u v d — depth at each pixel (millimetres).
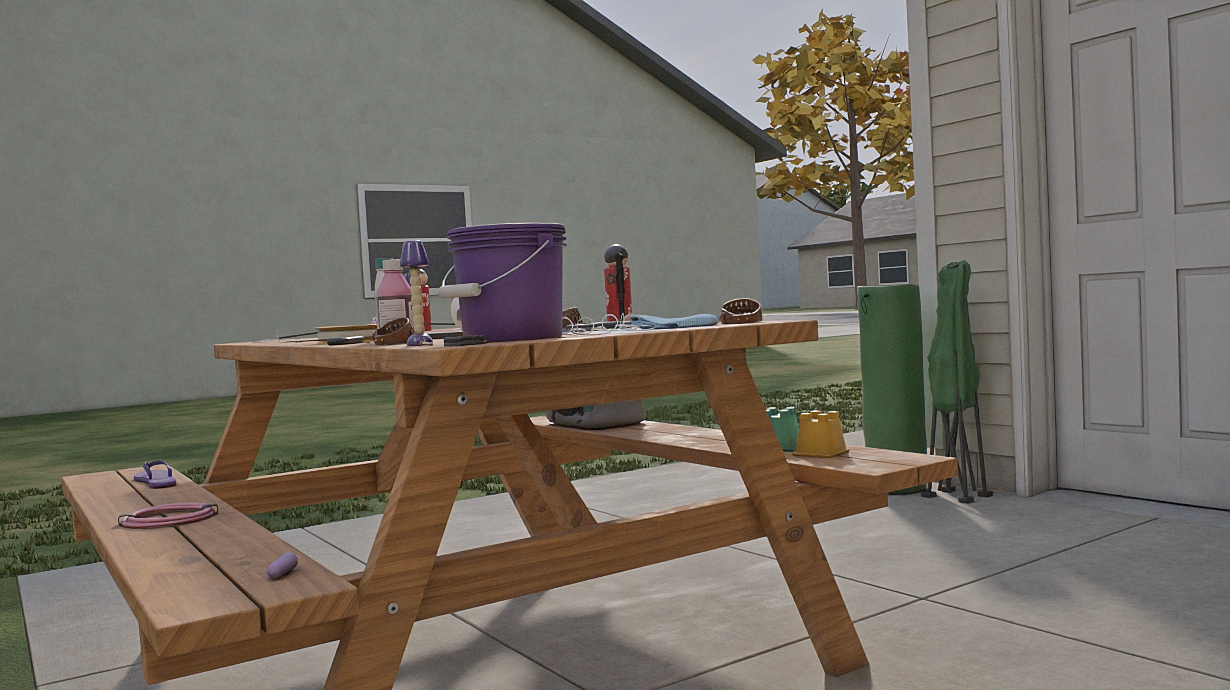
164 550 1524
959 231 3685
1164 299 3197
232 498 2388
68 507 4393
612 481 4294
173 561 1449
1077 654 2011
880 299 3649
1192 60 3064
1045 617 2245
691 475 4332
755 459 1838
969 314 3679
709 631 2290
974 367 3536
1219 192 3030
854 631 1998
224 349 2453
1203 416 3122
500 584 1581
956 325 3512
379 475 2569
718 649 2169
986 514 3284
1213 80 3017
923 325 3847
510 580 1591
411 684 2060
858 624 2277
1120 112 3273
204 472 5189
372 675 1421
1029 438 3496
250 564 1408
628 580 2750
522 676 2073
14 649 2414
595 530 1683
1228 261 3022
